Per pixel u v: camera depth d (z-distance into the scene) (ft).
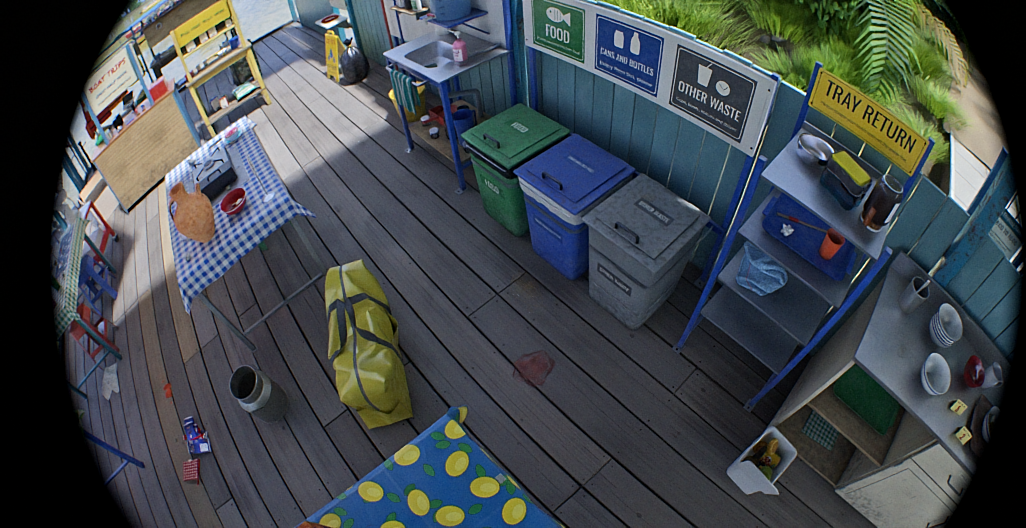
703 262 7.580
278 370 6.789
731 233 4.633
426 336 7.190
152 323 7.361
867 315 4.189
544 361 6.851
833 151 3.822
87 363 6.523
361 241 8.504
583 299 7.516
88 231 9.828
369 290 6.848
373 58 13.416
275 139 11.167
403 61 7.691
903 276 4.101
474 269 7.973
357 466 5.824
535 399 6.487
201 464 5.530
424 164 9.814
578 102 7.590
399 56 7.862
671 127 6.333
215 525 4.866
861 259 4.240
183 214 4.819
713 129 5.438
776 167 3.928
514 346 7.030
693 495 5.409
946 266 3.492
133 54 7.360
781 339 5.546
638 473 5.698
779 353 5.420
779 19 14.510
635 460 5.821
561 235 6.895
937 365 3.237
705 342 6.897
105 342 6.172
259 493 5.411
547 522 3.307
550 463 5.871
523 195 7.562
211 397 6.379
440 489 3.502
